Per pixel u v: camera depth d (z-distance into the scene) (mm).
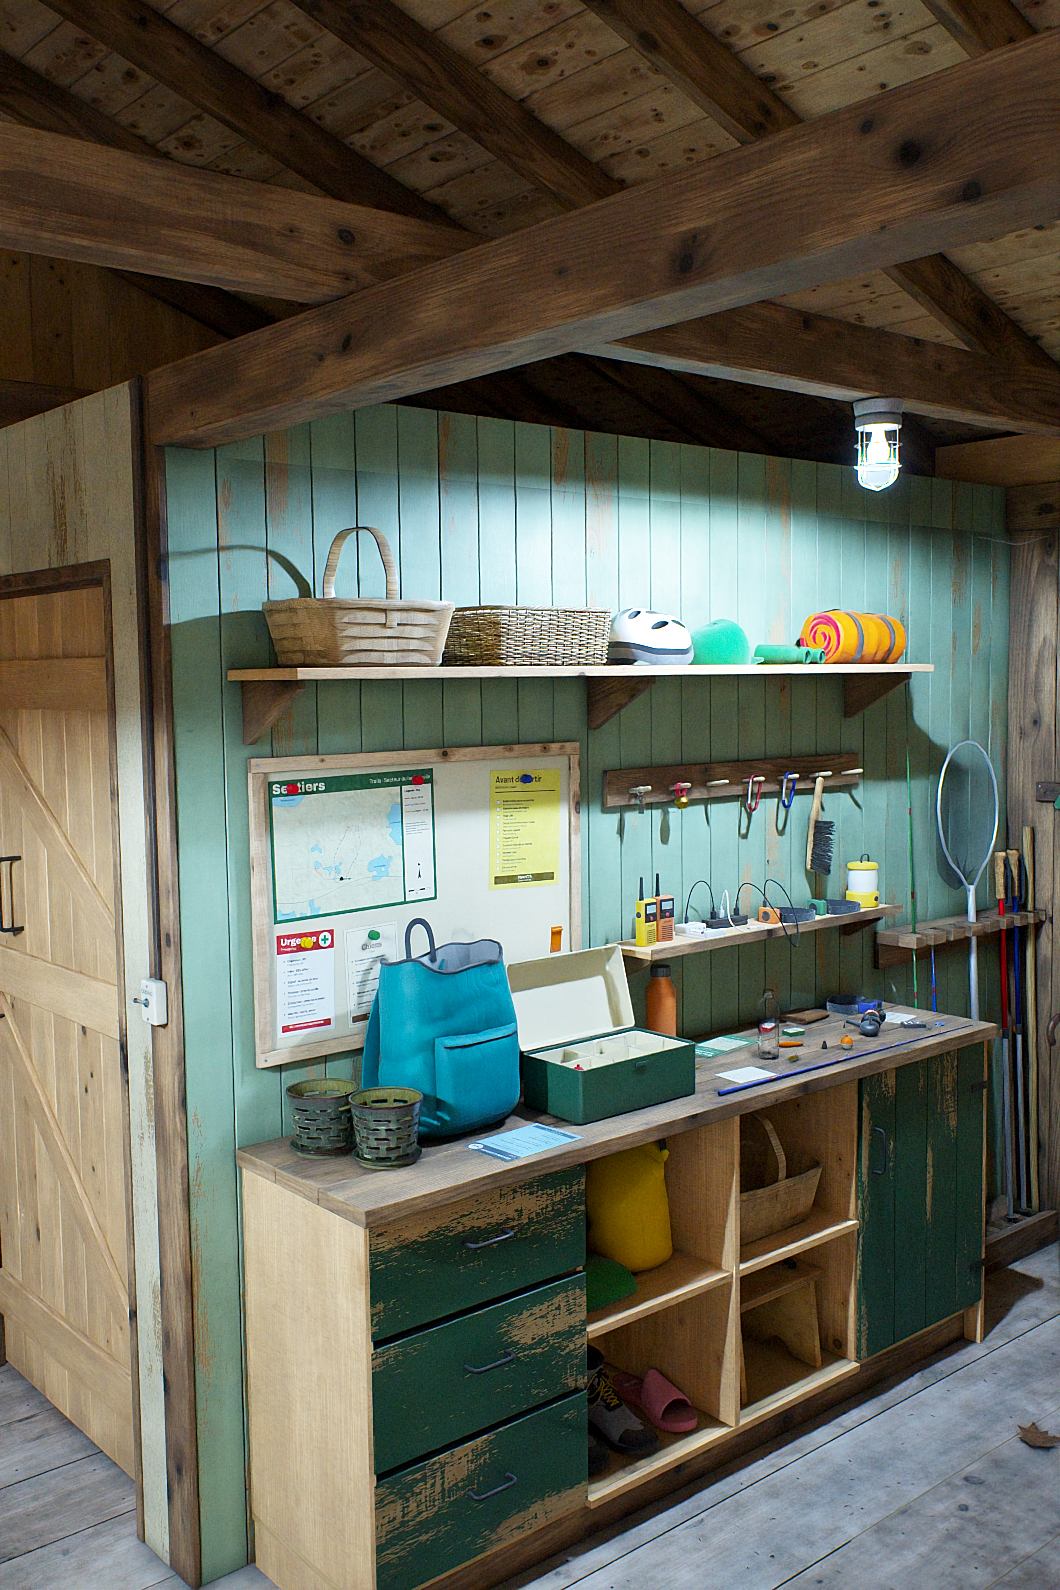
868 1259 3656
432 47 3496
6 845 3726
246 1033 2980
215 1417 2981
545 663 3142
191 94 3757
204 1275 2947
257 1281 2964
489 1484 2875
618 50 3385
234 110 3833
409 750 3188
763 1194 3468
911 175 1460
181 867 2867
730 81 3293
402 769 3186
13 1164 3829
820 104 3392
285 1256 2869
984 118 1395
